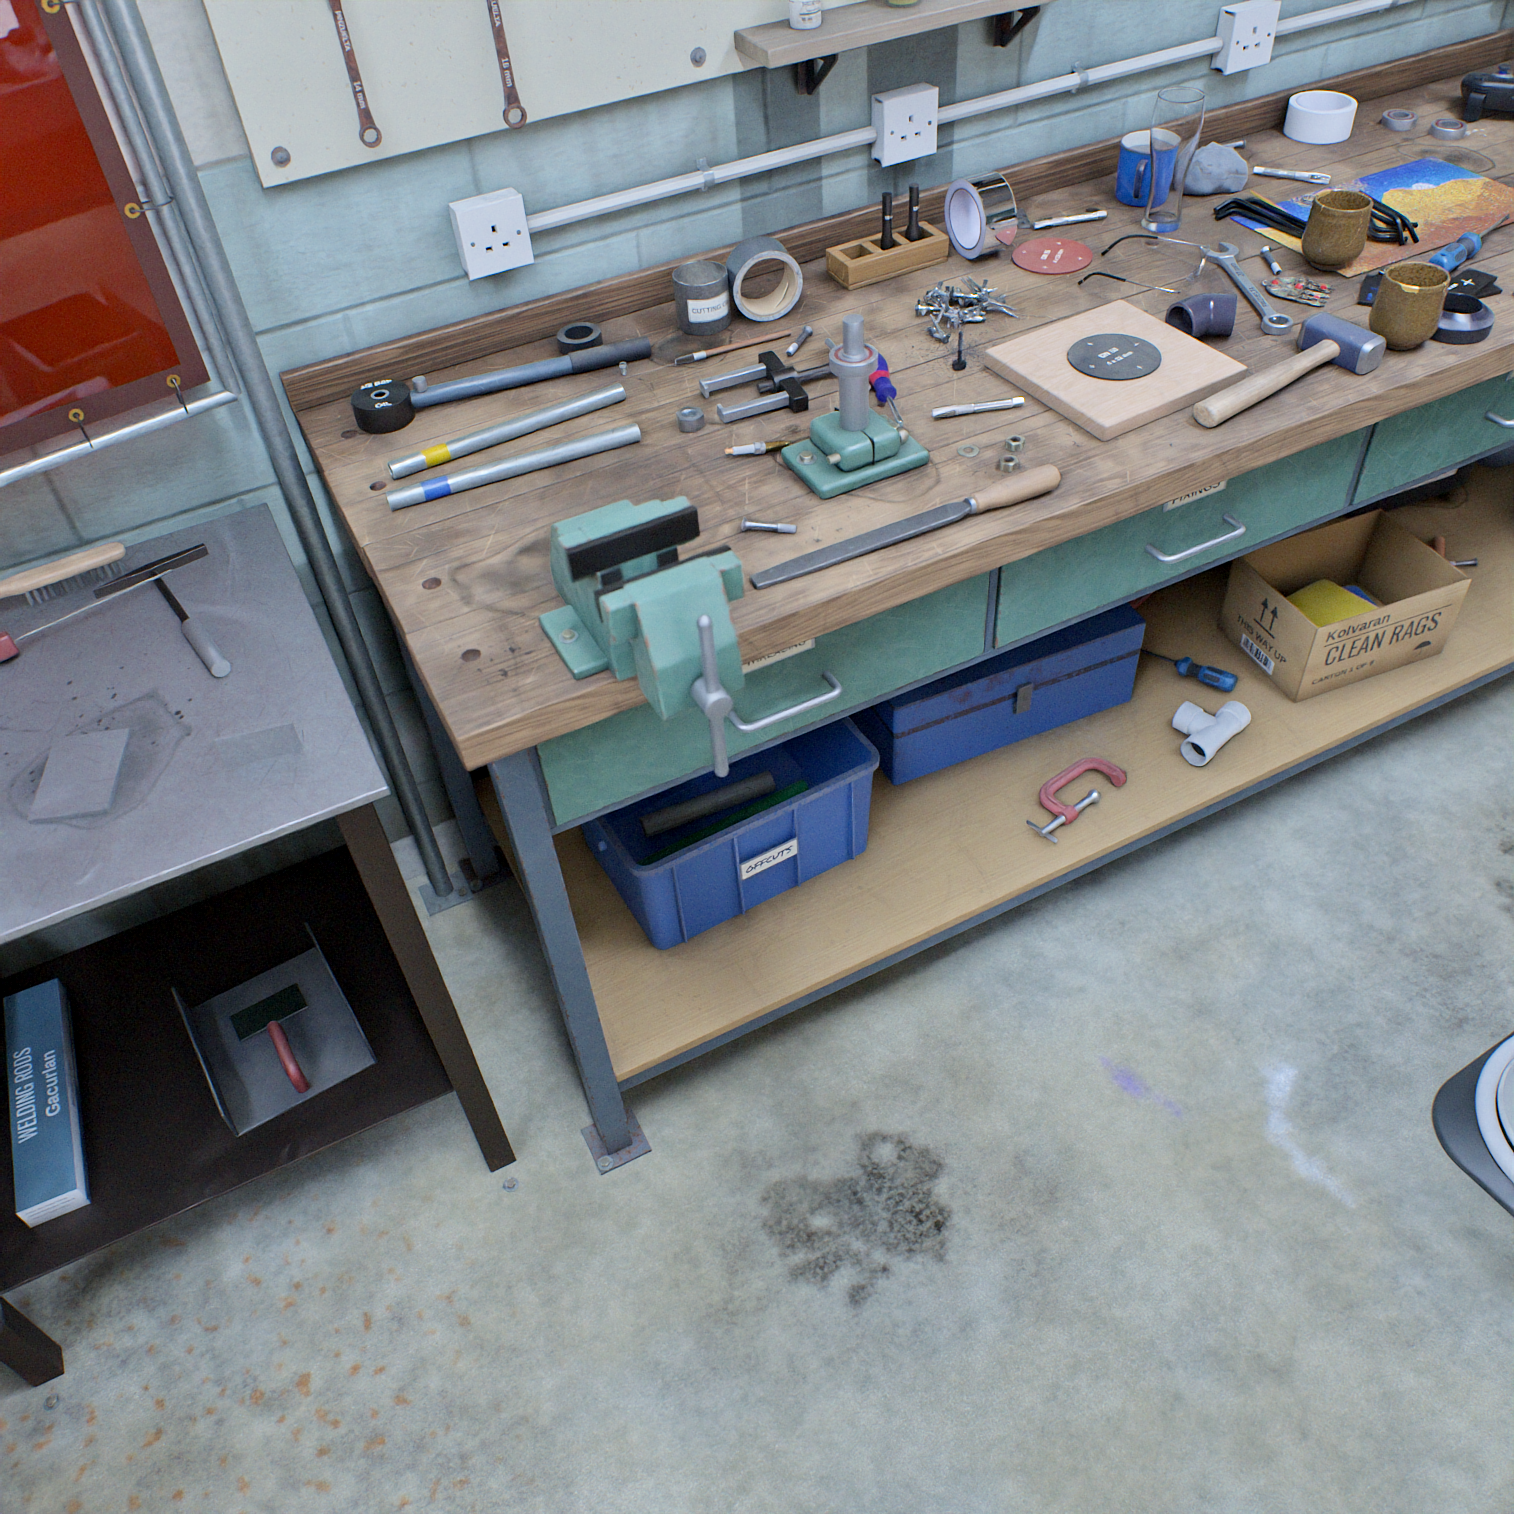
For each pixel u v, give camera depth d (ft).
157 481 5.391
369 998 6.089
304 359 5.354
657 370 5.454
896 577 4.399
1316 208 5.515
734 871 6.094
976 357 5.357
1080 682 6.924
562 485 4.895
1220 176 6.227
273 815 4.244
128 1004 6.154
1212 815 7.412
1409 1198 5.774
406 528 4.765
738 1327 5.580
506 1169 6.169
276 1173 6.231
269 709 4.611
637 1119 6.309
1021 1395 5.310
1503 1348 5.303
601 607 3.558
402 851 7.307
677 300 5.583
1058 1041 6.455
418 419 5.307
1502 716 7.804
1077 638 6.754
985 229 5.762
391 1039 5.921
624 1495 5.146
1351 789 7.479
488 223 5.233
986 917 6.412
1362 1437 5.110
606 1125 5.982
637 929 6.322
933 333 5.473
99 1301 5.840
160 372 4.880
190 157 4.505
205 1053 5.890
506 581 4.496
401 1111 5.658
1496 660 7.235
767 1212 5.934
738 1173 6.077
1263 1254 5.645
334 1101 5.714
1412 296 4.970
